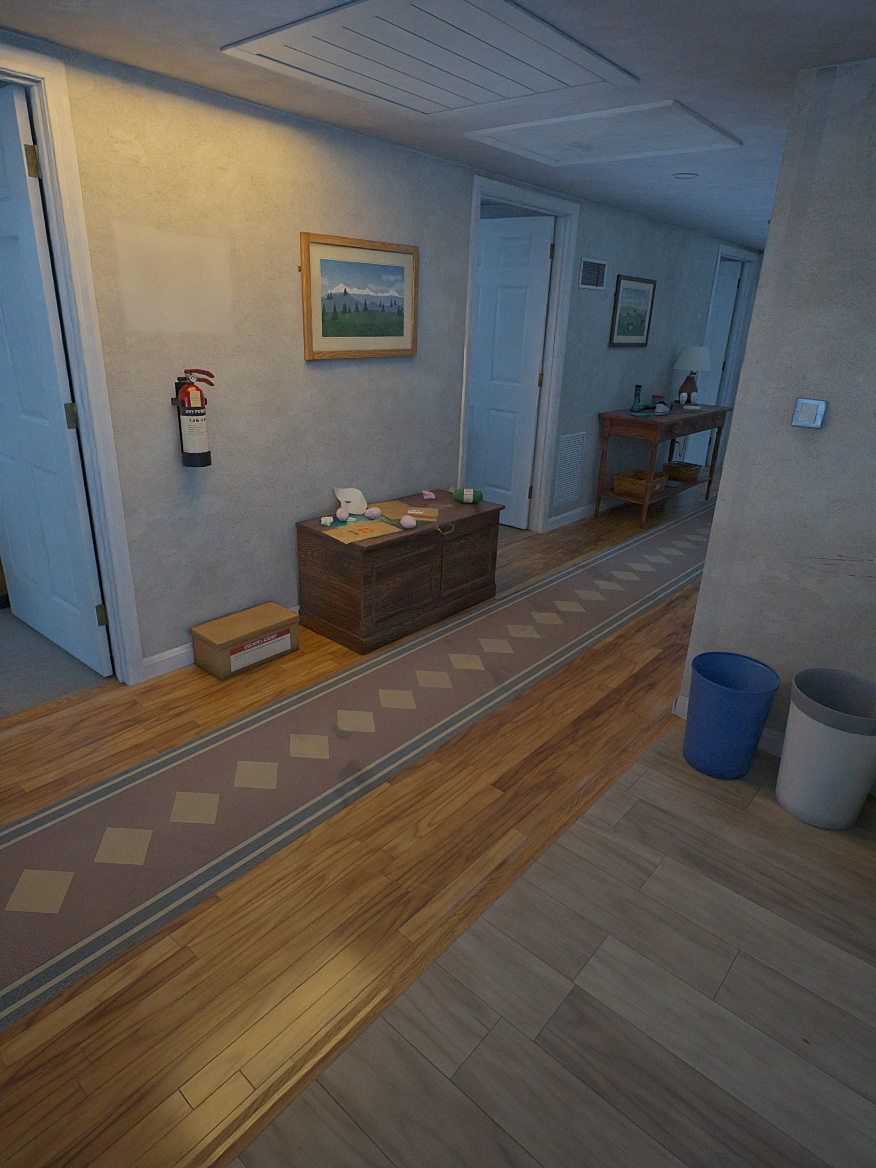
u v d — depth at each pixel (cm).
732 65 192.6
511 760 237.8
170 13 174.7
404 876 187.1
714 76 201.8
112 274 228.7
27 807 205.9
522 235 434.2
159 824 201.2
